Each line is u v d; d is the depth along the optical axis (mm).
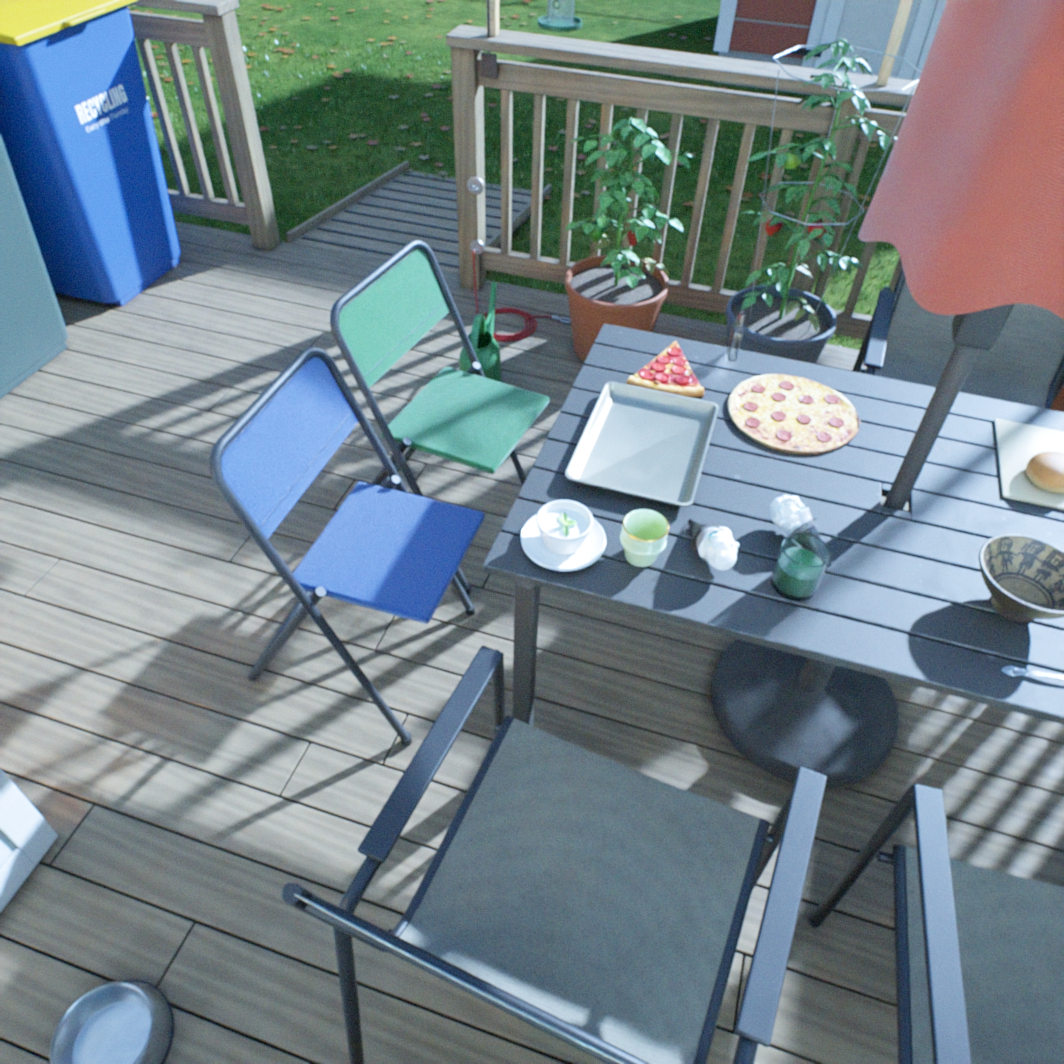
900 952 1317
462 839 1435
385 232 3988
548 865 1415
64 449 2758
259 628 2260
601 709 2108
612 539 1525
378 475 2227
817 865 1842
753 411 1796
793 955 1709
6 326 2872
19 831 1710
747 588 1450
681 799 1485
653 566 1481
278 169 4693
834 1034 1610
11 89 2742
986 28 1020
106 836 1845
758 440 1726
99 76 2958
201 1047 1566
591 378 1879
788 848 1197
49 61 2748
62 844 1831
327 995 1634
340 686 2136
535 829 1453
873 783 1984
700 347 1980
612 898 1380
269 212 3665
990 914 1363
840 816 1923
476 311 3433
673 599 1428
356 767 1979
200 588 2354
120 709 2073
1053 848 1889
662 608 1413
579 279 3102
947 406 1435
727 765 2007
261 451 1651
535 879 1400
